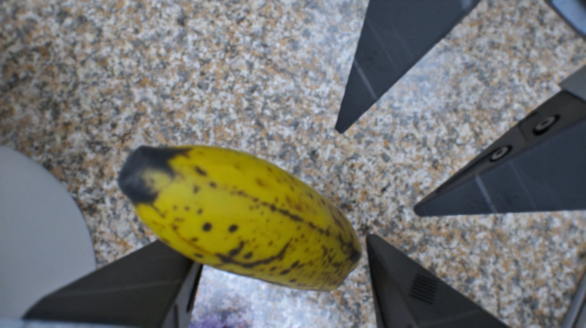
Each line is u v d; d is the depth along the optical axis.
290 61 0.300
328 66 0.301
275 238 0.082
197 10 0.303
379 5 0.093
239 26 0.303
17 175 0.229
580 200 0.089
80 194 0.279
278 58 0.300
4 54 0.292
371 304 0.275
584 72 0.103
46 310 0.064
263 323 0.271
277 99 0.295
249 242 0.078
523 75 0.306
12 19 0.296
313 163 0.289
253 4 0.306
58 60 0.293
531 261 0.284
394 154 0.292
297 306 0.273
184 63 0.296
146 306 0.069
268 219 0.079
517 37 0.311
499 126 0.299
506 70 0.306
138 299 0.071
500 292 0.280
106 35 0.297
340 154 0.291
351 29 0.306
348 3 0.309
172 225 0.070
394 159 0.292
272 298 0.273
